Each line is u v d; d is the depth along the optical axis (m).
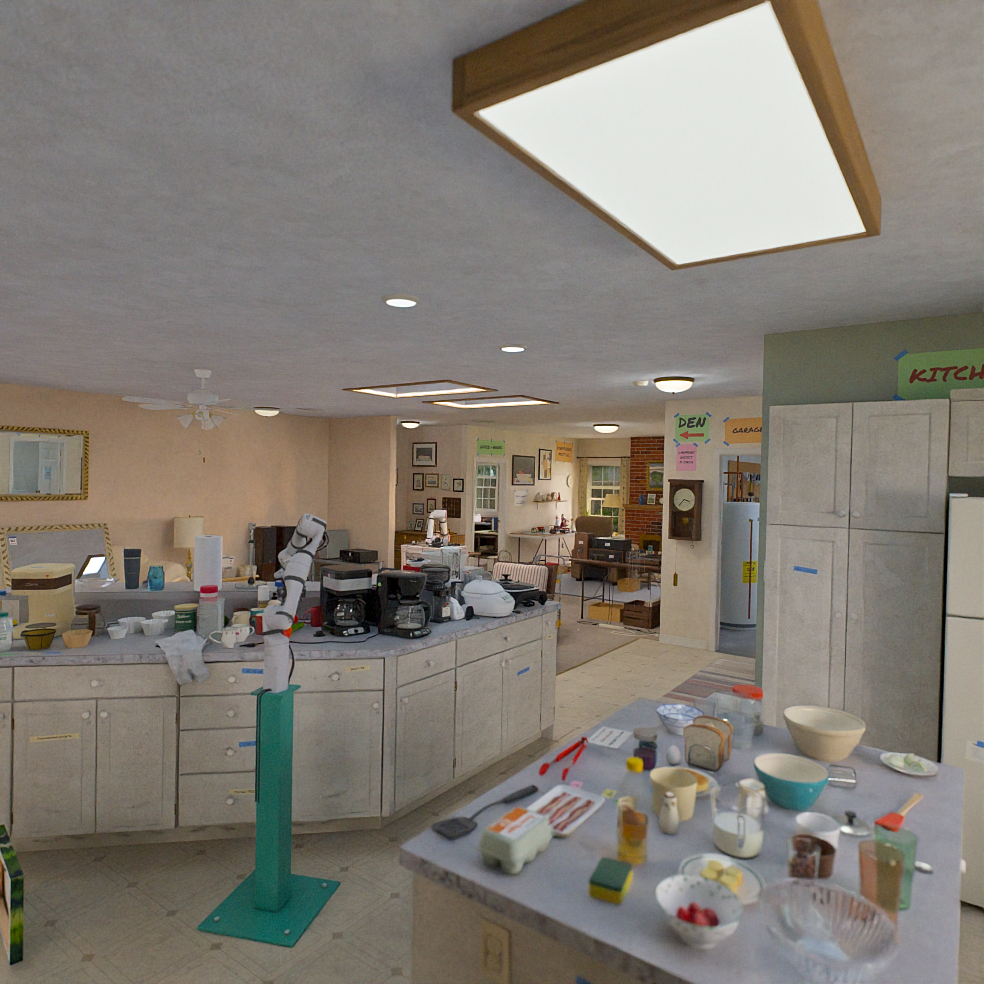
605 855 1.450
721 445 6.851
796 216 1.935
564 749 2.016
